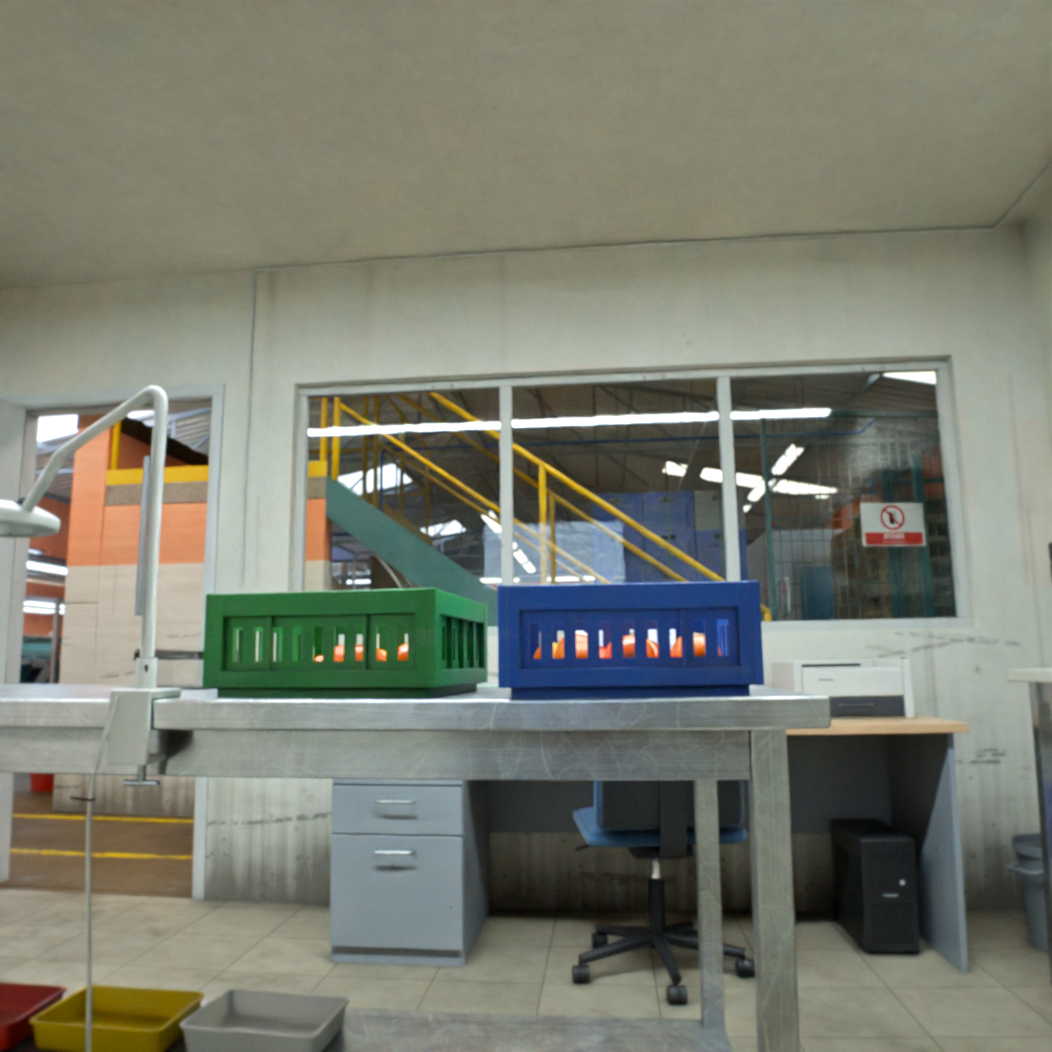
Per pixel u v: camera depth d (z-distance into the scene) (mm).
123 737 954
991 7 2179
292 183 3023
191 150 2806
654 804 2310
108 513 5468
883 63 2410
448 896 2562
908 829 2822
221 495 3535
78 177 2940
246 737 1000
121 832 4601
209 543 3493
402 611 986
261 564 3469
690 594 943
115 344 3702
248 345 3629
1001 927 2768
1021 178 2996
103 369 3689
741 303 3422
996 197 3127
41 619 17548
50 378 3712
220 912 3102
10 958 2561
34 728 1030
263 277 3672
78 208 3145
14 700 987
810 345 3364
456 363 3513
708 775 937
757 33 2298
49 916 3015
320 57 2379
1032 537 3156
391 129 2722
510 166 2942
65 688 1448
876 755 3037
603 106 2618
